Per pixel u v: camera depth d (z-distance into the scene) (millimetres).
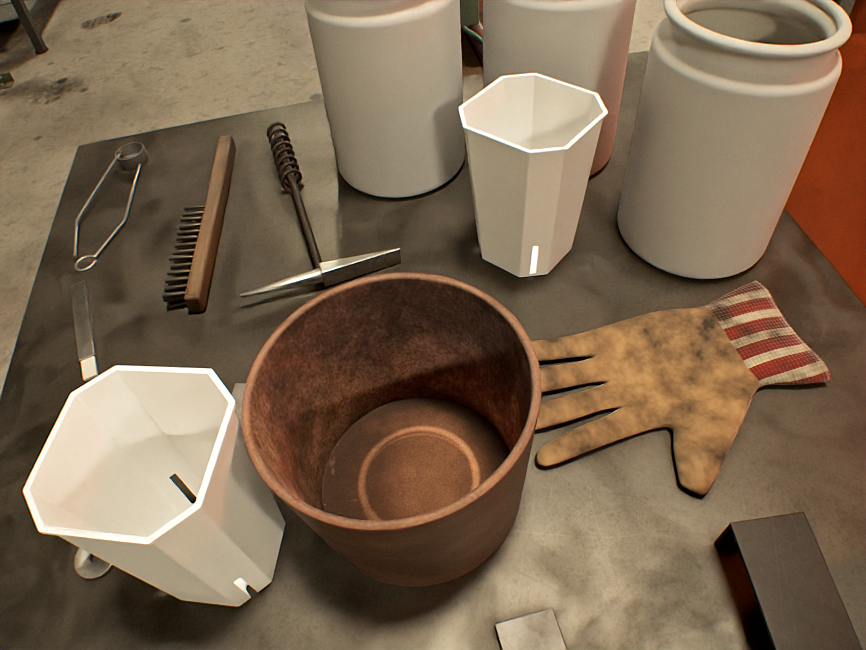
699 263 531
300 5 3078
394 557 334
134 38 2997
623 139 692
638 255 568
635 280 556
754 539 369
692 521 415
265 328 548
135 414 368
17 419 502
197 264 574
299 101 2470
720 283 548
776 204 491
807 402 466
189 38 2935
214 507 308
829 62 413
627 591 389
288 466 379
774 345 484
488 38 568
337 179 677
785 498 419
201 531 305
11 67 2932
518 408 389
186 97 2564
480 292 374
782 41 485
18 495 457
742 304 510
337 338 410
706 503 422
